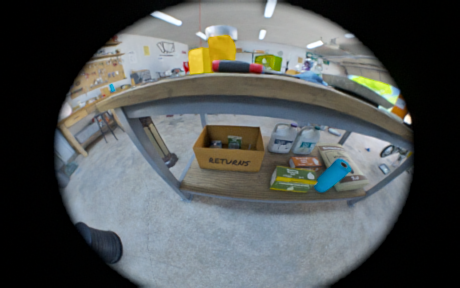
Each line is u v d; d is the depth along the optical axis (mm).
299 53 3653
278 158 860
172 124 1776
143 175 955
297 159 757
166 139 1432
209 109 238
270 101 207
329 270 304
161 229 594
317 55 3438
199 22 1596
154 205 735
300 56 3770
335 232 529
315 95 143
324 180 556
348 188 562
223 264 449
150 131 764
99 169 947
